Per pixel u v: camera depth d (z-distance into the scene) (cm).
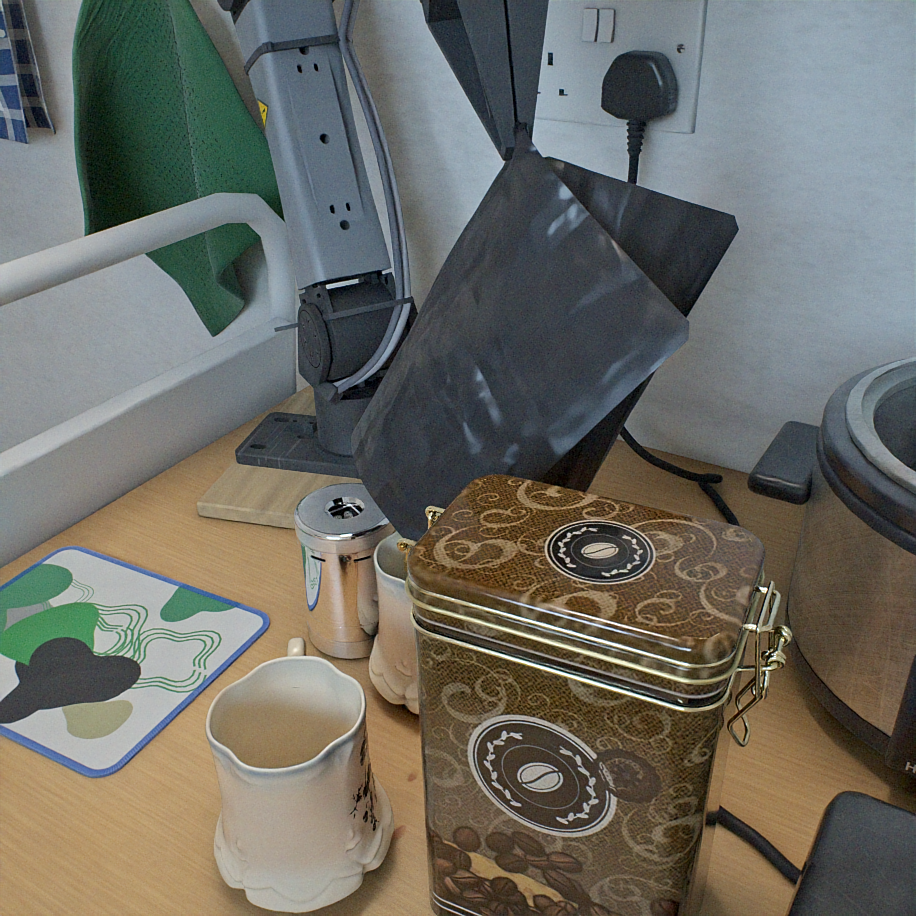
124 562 68.1
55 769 52.2
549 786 36.5
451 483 46.6
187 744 53.6
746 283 70.5
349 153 67.8
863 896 34.1
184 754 52.9
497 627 33.5
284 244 84.3
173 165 95.2
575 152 73.1
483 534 36.0
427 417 46.3
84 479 72.2
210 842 47.9
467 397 44.7
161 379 77.1
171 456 79.8
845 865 35.2
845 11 59.5
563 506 37.6
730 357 73.8
